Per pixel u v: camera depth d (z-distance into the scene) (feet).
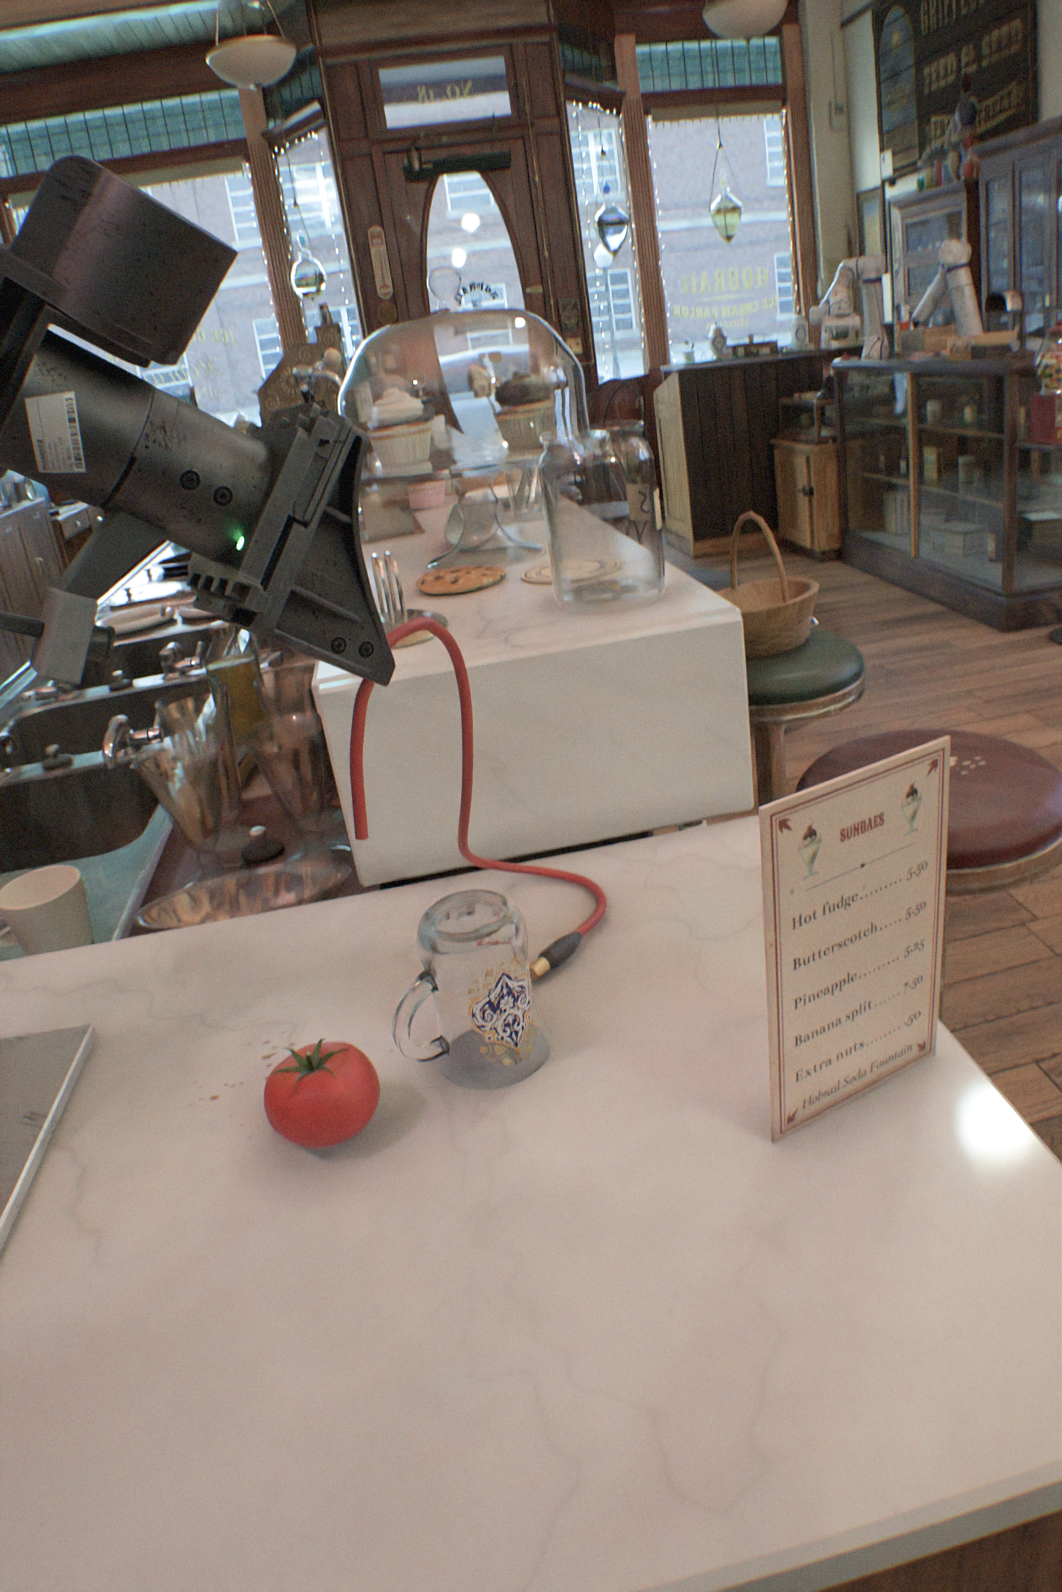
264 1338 1.292
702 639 2.373
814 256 25.574
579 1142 1.578
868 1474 1.025
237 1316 1.329
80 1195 1.579
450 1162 1.570
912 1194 1.381
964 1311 1.193
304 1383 1.221
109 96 21.508
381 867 2.444
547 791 2.447
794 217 25.263
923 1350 1.154
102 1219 1.524
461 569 3.106
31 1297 1.387
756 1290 1.274
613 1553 0.986
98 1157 1.661
